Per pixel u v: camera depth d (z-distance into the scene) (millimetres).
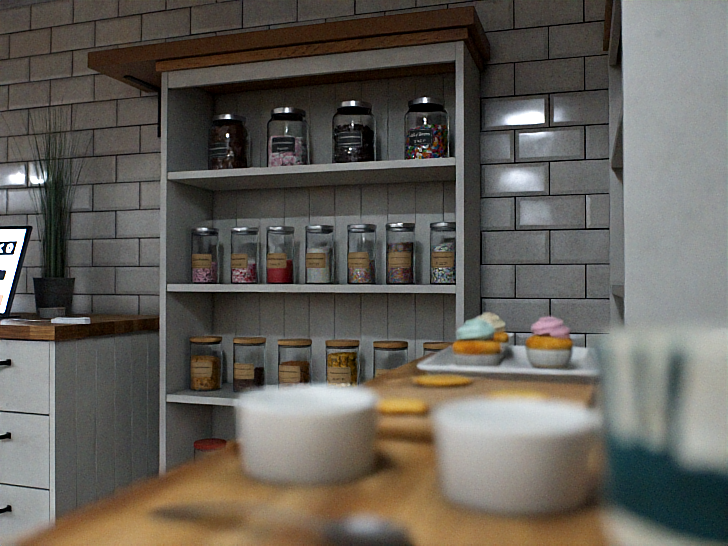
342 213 2216
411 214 2148
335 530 322
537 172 2046
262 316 2296
